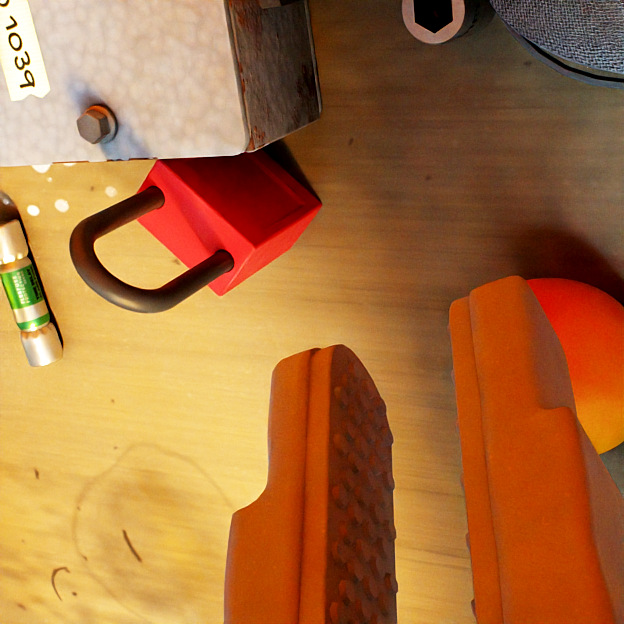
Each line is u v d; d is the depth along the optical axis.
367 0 0.313
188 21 0.284
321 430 0.144
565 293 0.287
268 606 0.128
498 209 0.318
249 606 0.129
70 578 0.455
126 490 0.423
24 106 0.317
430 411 0.352
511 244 0.320
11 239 0.389
